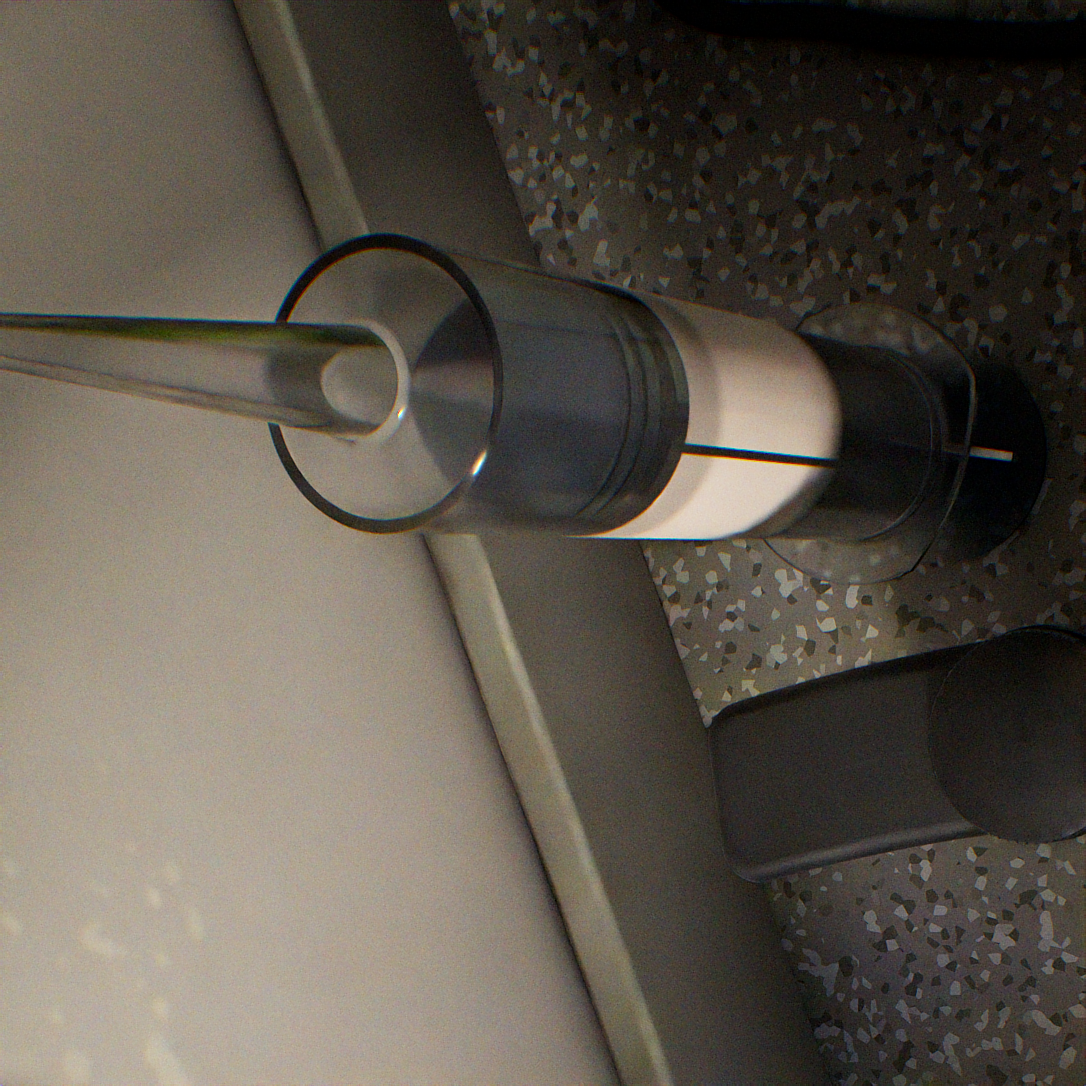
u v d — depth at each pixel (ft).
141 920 0.848
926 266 1.148
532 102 1.238
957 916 1.220
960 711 0.724
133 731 0.876
